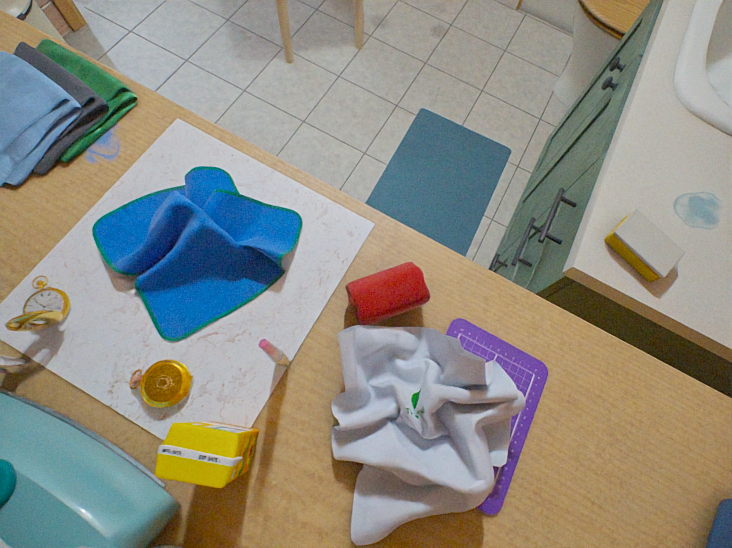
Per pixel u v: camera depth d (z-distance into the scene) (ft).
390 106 5.717
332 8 6.286
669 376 1.571
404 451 1.255
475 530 1.319
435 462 1.255
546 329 1.590
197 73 5.587
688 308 1.923
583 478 1.408
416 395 1.386
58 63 1.767
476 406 1.294
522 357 1.528
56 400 1.334
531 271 2.794
